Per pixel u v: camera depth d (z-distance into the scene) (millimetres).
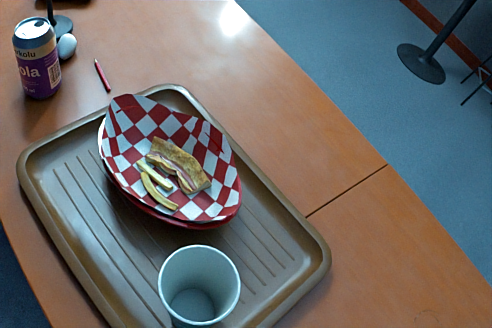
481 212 2507
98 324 383
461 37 3491
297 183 600
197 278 424
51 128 454
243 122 610
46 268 379
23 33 367
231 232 510
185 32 654
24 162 396
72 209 422
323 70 2483
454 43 3572
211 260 389
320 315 514
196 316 432
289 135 640
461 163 2669
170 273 372
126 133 488
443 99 3003
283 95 681
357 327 529
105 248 422
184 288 436
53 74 442
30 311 886
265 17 2520
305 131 661
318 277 514
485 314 647
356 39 2876
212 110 595
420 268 629
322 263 527
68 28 526
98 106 504
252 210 539
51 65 427
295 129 653
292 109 673
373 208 645
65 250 381
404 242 640
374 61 2820
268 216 546
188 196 499
